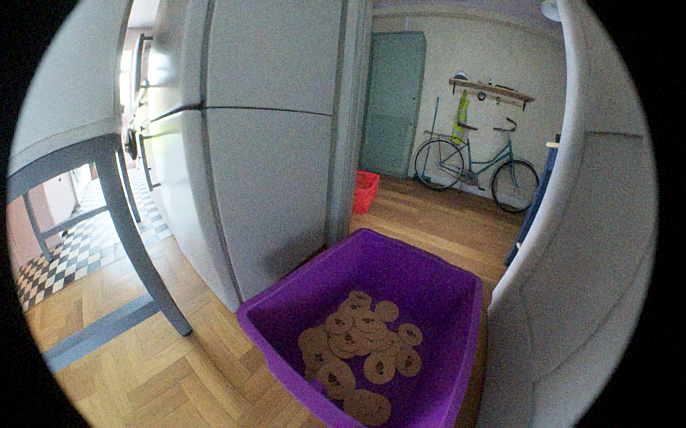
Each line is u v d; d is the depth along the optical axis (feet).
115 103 0.640
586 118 0.675
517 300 1.448
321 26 1.656
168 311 1.335
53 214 1.569
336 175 2.858
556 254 1.072
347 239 2.097
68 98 0.312
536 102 4.781
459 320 1.387
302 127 2.027
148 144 2.403
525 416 0.378
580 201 0.844
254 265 2.005
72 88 0.310
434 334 1.867
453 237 4.061
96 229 2.711
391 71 7.089
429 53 6.696
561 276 0.897
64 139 0.386
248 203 1.717
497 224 4.884
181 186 1.367
